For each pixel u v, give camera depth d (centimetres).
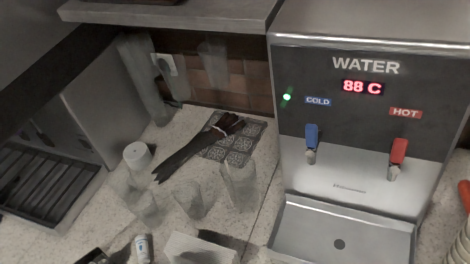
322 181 82.8
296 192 90.6
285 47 58.7
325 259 81.7
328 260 81.4
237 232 91.0
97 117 102.4
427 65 51.4
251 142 111.7
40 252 96.9
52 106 95.0
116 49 105.0
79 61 93.0
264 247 86.9
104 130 105.9
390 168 61.3
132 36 118.7
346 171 76.7
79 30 91.3
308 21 58.7
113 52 104.0
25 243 99.8
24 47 78.3
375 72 55.5
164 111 129.9
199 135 114.9
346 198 84.1
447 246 79.8
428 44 49.8
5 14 73.2
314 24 57.7
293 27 58.1
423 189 71.5
